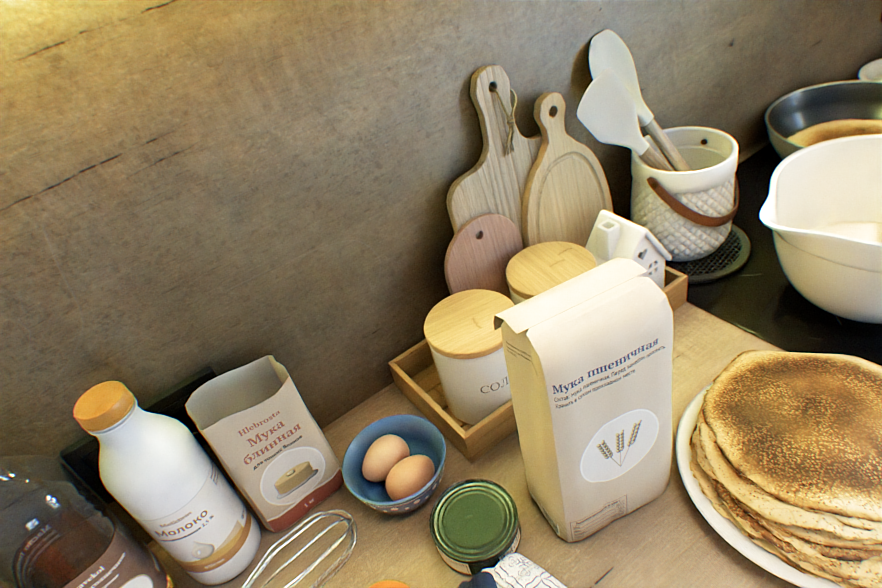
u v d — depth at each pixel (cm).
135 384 57.2
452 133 65.6
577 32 69.5
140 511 51.8
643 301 44.0
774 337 69.6
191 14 46.7
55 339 51.3
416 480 59.8
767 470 51.8
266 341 63.5
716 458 55.0
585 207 76.5
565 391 43.4
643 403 48.2
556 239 75.6
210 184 53.1
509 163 69.0
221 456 55.4
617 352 43.5
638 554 54.4
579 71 72.3
